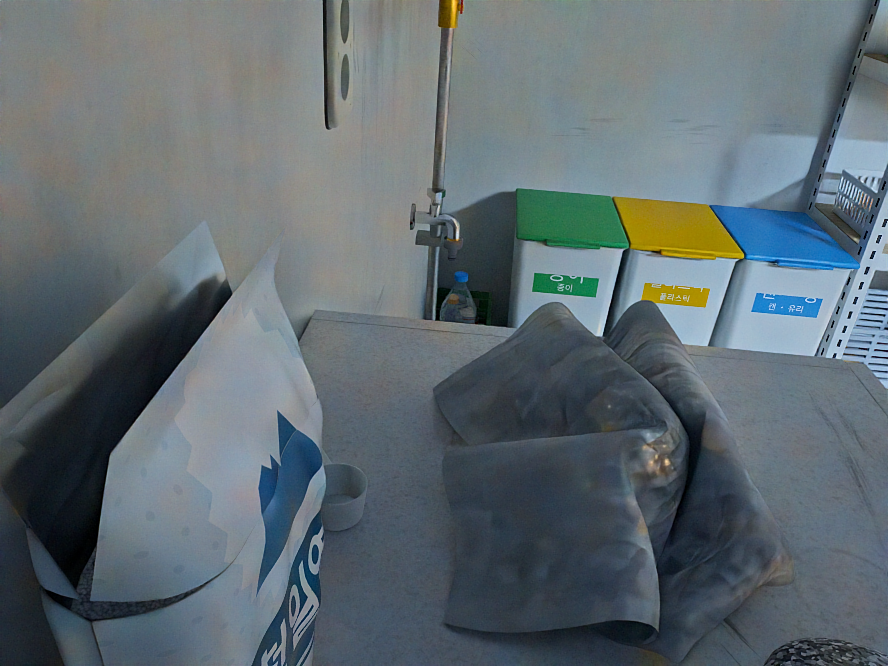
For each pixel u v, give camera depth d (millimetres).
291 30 492
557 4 1750
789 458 485
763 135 1857
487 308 2130
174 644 193
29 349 235
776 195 1928
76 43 244
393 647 339
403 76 1099
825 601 379
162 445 184
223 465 203
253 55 421
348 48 635
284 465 242
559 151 1920
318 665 328
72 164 249
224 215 399
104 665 190
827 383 573
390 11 913
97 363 197
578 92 1844
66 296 253
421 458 461
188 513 186
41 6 224
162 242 325
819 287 1642
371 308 993
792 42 1748
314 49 558
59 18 234
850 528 429
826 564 402
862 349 1920
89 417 201
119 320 210
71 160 248
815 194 1887
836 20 1717
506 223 2028
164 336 248
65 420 182
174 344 263
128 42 279
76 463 217
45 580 181
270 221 486
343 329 600
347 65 644
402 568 381
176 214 337
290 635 261
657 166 1917
